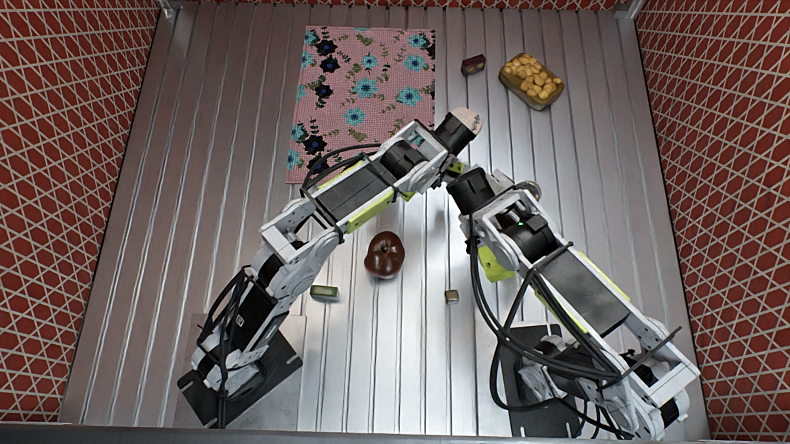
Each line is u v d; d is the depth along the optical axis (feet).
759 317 2.797
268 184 3.810
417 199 3.766
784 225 2.632
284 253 2.224
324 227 2.468
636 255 3.615
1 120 2.700
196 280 3.535
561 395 2.737
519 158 3.895
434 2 4.395
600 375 1.873
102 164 3.623
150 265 3.573
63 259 3.227
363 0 4.394
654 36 4.047
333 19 4.381
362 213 2.376
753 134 2.880
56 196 3.147
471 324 3.472
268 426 3.159
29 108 2.900
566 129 3.990
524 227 2.199
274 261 2.384
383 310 3.464
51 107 3.082
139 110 4.038
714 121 3.243
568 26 4.363
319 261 2.460
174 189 3.788
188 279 3.578
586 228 3.688
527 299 3.496
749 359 2.867
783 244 2.635
